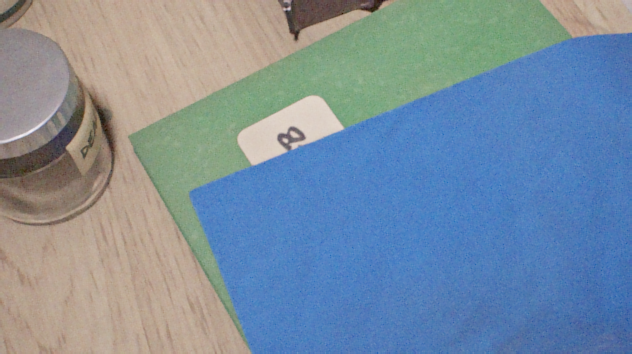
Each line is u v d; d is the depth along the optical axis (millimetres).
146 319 501
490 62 550
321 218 506
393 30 564
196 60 578
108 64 579
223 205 511
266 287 488
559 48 552
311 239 500
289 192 514
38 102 465
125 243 522
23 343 497
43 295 509
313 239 500
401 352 470
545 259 490
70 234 526
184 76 573
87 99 498
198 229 507
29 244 524
